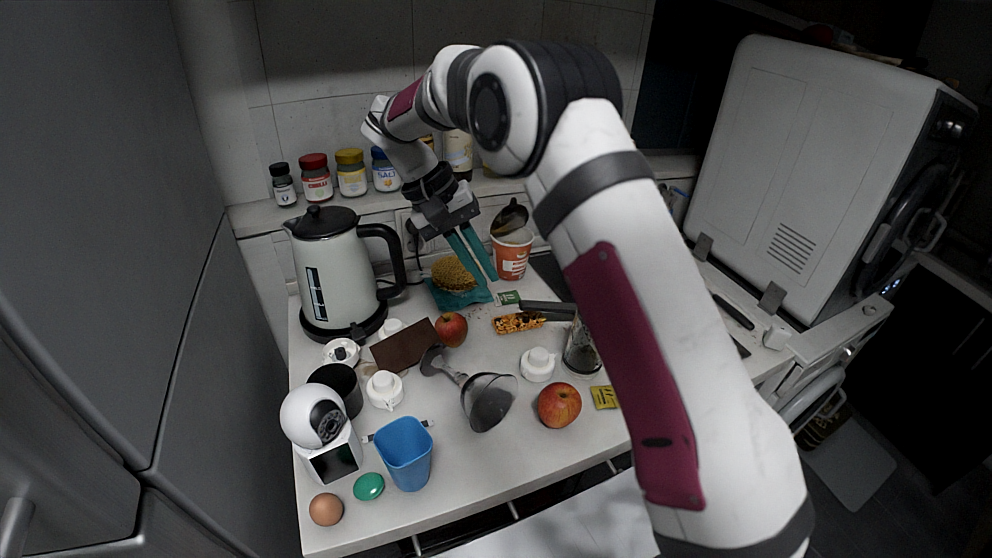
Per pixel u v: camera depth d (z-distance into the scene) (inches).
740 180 34.18
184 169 18.30
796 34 42.43
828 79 23.79
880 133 21.45
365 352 27.54
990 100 37.24
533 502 25.36
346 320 27.26
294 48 25.21
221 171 28.47
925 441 50.04
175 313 15.00
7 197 6.21
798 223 29.64
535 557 17.35
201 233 19.84
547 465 21.30
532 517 18.96
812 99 25.52
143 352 11.78
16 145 6.49
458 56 8.87
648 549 17.55
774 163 30.37
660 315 6.00
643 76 37.88
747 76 30.24
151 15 14.41
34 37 6.78
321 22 24.83
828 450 57.30
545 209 7.27
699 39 37.17
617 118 6.82
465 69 8.46
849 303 32.88
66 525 7.17
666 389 5.97
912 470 52.76
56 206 8.06
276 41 24.39
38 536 6.97
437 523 19.54
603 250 6.39
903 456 55.24
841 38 29.86
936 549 41.12
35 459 5.98
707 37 37.32
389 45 27.75
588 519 18.88
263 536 18.09
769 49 27.55
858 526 46.41
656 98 40.19
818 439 54.28
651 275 6.06
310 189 29.36
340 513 17.51
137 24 13.02
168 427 12.28
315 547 16.97
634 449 6.93
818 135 25.95
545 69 6.28
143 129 13.76
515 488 20.34
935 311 47.06
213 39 22.63
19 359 6.42
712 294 33.84
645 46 35.47
